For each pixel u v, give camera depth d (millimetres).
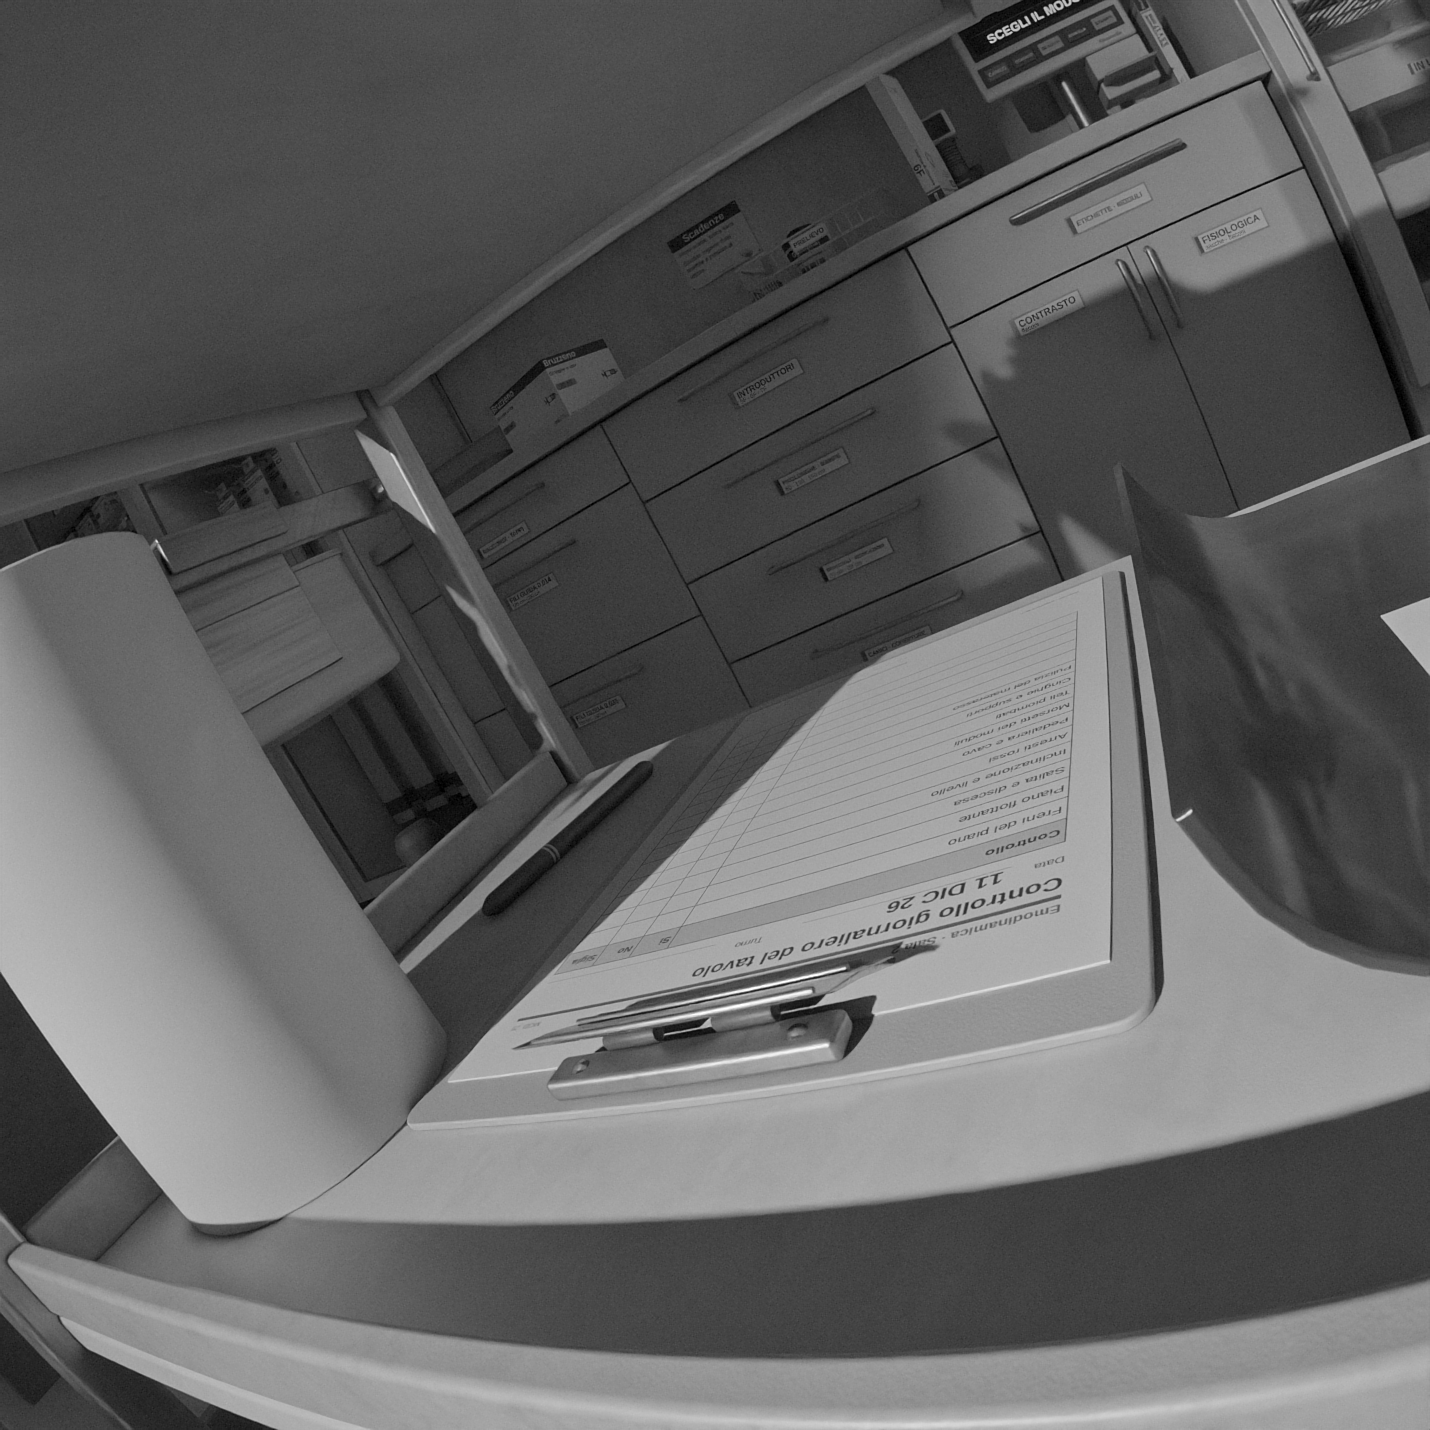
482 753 2284
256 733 476
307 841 300
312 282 352
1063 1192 141
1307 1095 129
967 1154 161
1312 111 1148
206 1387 194
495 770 2304
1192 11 1378
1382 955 130
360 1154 267
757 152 2074
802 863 311
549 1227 199
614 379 2029
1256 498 1495
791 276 1969
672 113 373
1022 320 1518
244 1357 162
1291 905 135
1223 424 1468
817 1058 203
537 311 2426
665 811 449
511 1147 239
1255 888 135
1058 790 265
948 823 283
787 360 1688
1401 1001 133
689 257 2233
